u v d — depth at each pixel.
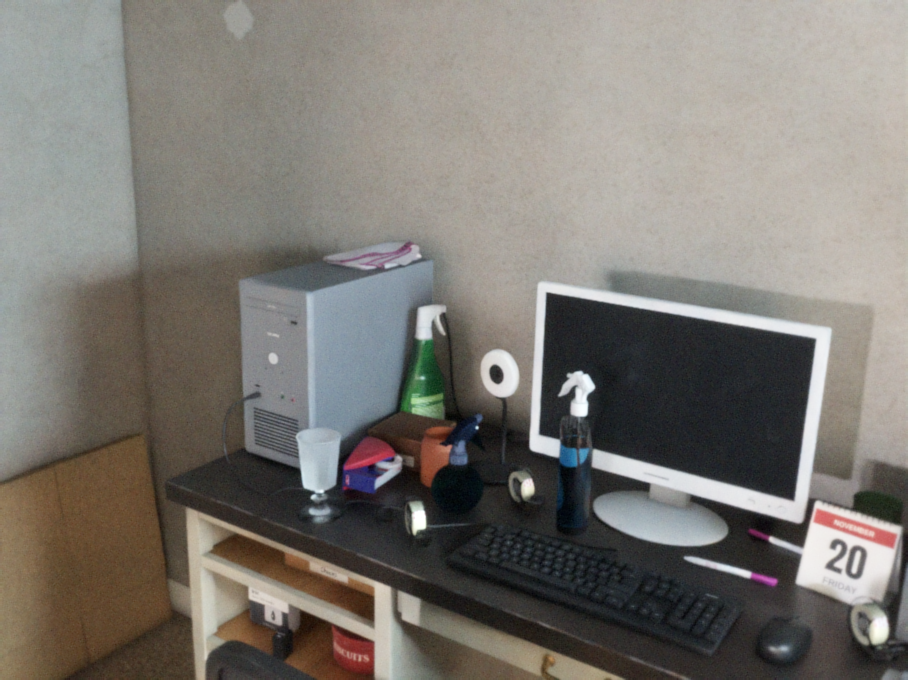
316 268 1.988
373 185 2.302
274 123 2.434
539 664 1.476
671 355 1.632
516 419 2.220
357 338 1.932
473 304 2.216
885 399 1.754
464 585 1.515
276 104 2.417
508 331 2.179
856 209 1.710
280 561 1.879
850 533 1.496
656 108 1.873
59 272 2.644
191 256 2.720
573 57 1.945
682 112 1.846
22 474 2.653
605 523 1.723
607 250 1.998
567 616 1.438
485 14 2.034
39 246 2.580
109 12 2.628
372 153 2.282
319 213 2.417
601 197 1.979
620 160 1.938
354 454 1.835
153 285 2.841
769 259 1.815
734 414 1.592
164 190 2.722
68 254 2.657
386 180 2.277
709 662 1.336
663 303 1.615
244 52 2.438
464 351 2.260
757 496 1.598
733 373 1.578
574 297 1.711
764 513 1.599
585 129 1.965
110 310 2.804
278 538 1.705
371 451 1.854
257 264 2.580
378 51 2.208
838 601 1.496
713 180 1.841
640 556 1.616
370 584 1.648
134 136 2.742
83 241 2.689
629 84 1.892
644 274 1.963
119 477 2.892
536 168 2.048
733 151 1.808
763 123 1.766
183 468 2.955
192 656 2.893
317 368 1.847
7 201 2.483
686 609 1.424
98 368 2.805
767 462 1.579
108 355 2.826
